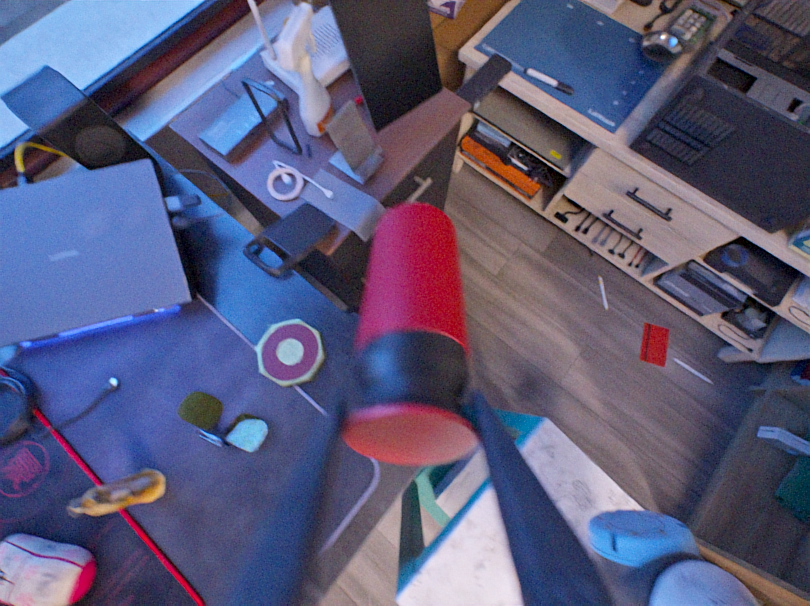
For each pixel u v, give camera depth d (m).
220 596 0.453
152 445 0.502
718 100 0.668
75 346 0.541
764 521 1.052
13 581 0.422
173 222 0.530
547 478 0.494
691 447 1.187
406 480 0.492
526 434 0.538
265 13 0.898
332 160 0.679
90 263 0.516
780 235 0.791
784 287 0.940
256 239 0.576
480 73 0.748
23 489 0.484
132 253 0.520
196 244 0.592
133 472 0.493
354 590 1.076
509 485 0.138
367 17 0.550
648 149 0.816
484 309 1.320
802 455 1.063
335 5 0.517
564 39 0.950
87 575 0.445
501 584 0.460
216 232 0.598
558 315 1.313
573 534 0.121
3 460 0.494
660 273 1.199
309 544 0.120
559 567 0.111
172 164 0.903
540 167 1.230
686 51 0.933
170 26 0.791
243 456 0.498
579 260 1.374
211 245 0.591
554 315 1.313
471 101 0.728
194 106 0.720
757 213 0.777
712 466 1.171
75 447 0.502
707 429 1.203
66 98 0.489
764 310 1.156
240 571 0.112
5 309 0.509
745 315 1.143
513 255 1.380
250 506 0.481
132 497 0.434
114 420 0.512
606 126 0.872
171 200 0.528
